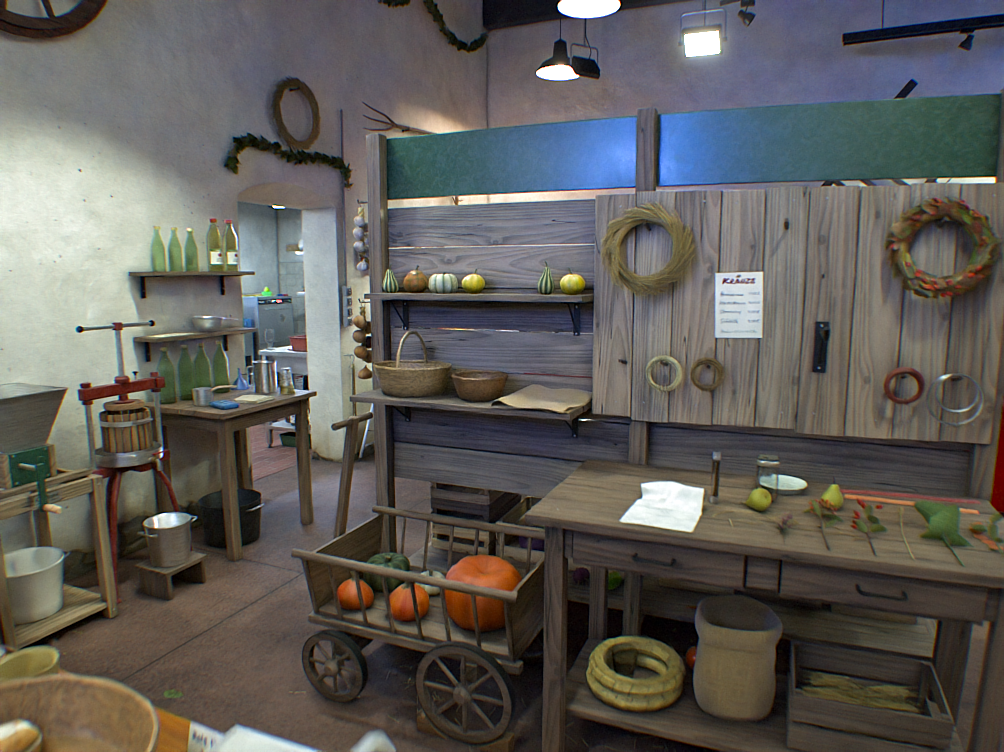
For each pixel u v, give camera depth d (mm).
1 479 2495
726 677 1892
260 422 3586
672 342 2253
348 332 5229
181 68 3625
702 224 2161
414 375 2456
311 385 5336
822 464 2190
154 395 3261
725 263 2152
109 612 2831
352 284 5234
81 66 3089
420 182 2617
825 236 2025
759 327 2136
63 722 980
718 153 2180
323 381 5283
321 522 4031
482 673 2141
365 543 2613
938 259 1913
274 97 4227
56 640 2644
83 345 3210
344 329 5193
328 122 4837
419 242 2655
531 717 2228
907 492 1999
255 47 4119
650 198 2214
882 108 1976
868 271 1991
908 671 1922
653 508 1855
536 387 2503
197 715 2208
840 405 2076
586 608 2984
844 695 1879
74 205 3116
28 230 2920
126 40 3300
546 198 7165
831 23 5896
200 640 2684
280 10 4298
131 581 3200
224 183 3974
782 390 2138
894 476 2109
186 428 3474
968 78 5538
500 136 2463
